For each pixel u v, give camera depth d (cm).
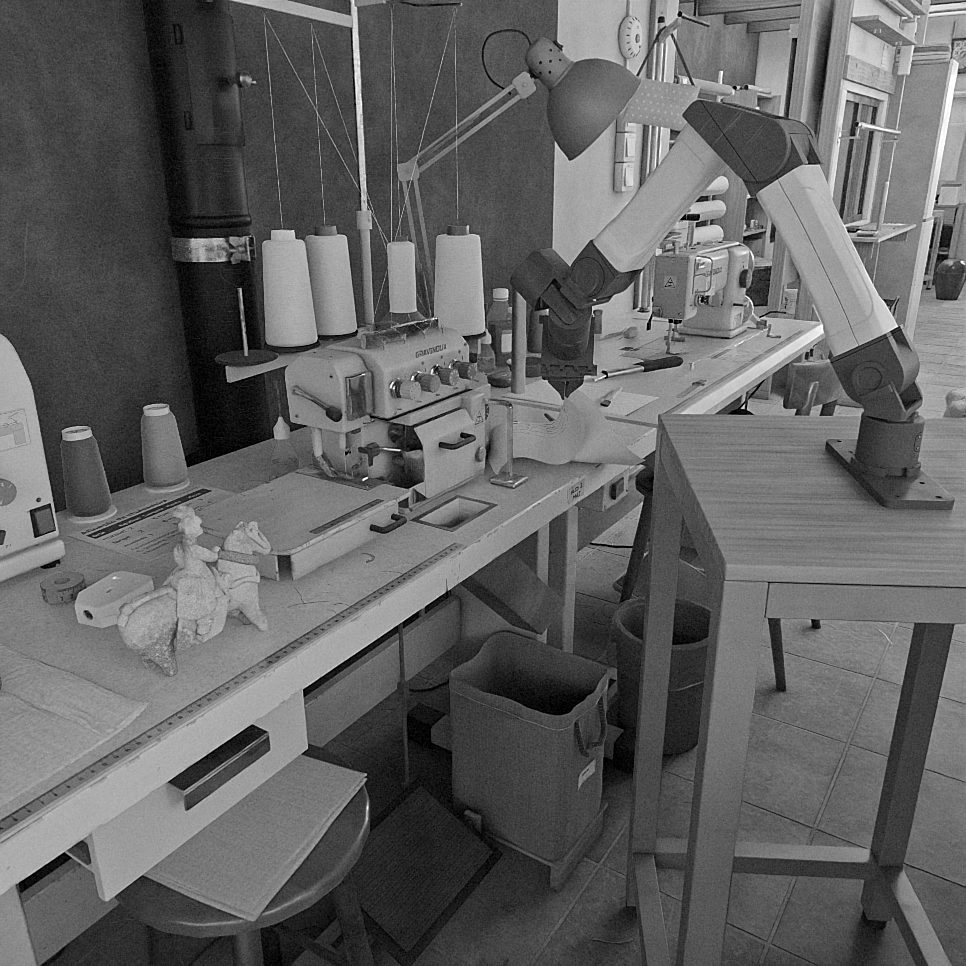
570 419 130.3
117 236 131.5
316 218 165.4
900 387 87.5
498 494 118.3
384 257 184.2
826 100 408.8
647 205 100.1
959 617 73.8
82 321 129.3
